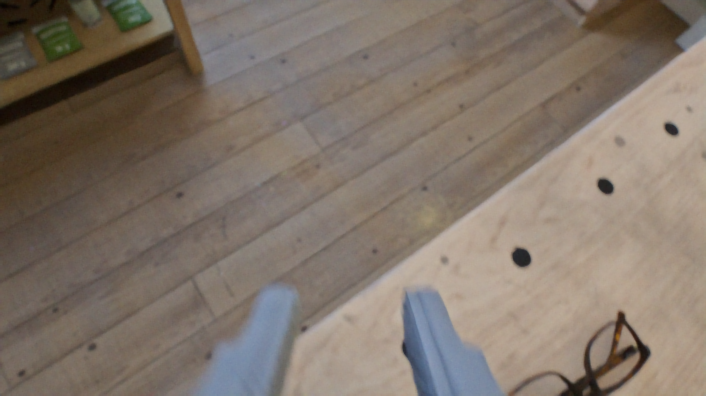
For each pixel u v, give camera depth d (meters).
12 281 1.099
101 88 1.377
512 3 1.779
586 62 1.684
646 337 0.316
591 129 0.395
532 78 1.612
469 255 0.328
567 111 1.564
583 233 0.348
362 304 0.303
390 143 1.414
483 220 0.342
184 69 1.445
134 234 1.190
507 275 0.325
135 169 1.272
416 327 0.107
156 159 1.294
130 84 1.396
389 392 0.281
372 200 1.320
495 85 1.575
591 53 1.710
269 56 1.510
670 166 0.388
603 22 1.801
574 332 0.312
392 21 1.651
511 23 1.726
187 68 1.448
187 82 1.424
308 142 1.380
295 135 1.385
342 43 1.574
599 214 0.357
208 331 1.107
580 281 0.330
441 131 1.459
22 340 1.044
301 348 0.286
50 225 1.172
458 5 1.734
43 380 1.013
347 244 1.251
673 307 0.329
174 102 1.386
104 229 1.186
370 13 1.659
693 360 0.313
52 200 1.203
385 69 1.545
